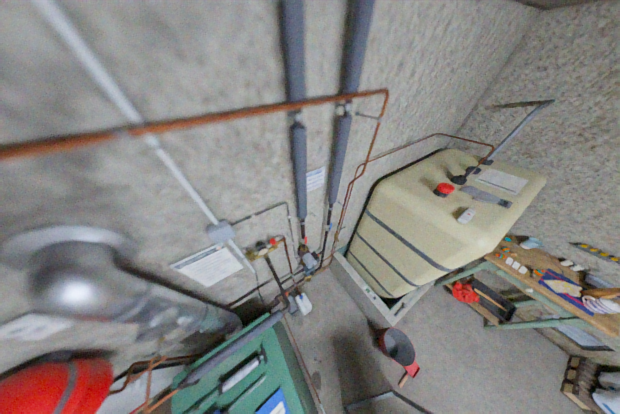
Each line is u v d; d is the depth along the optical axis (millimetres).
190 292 801
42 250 355
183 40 293
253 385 799
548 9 902
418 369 1361
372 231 1308
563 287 1067
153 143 346
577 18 849
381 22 468
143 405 1256
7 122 251
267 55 376
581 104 929
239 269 903
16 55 223
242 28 324
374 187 1226
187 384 743
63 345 585
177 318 573
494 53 930
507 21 803
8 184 288
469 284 1664
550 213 1183
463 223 764
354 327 1612
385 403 1248
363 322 1640
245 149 488
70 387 525
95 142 234
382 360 1427
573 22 861
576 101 938
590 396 1170
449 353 1443
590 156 966
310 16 374
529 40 986
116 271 426
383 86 629
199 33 299
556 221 1174
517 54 1039
